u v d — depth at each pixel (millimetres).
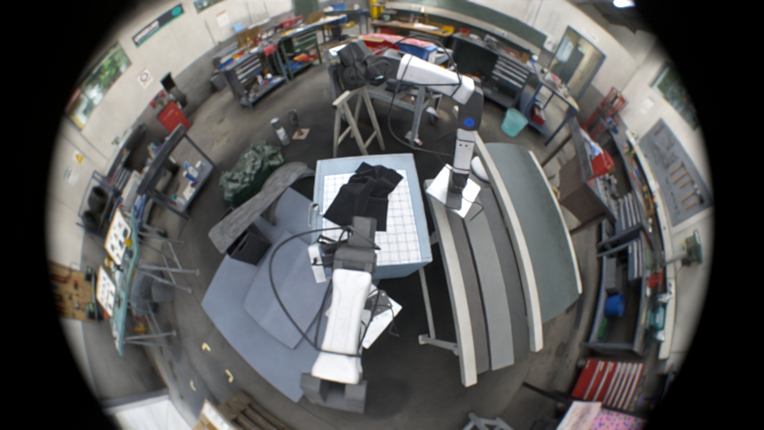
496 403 930
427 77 349
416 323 1266
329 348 223
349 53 329
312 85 2393
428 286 1367
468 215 864
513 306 700
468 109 373
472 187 763
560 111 2573
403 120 2013
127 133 1033
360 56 334
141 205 1073
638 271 556
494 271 749
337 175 798
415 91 1466
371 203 728
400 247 685
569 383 822
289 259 1382
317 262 424
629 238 866
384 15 1786
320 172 807
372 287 620
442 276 1392
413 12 1725
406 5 1589
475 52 1916
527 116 1971
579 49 1486
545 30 1357
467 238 851
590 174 639
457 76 316
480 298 752
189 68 1750
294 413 931
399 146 1855
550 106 2571
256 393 967
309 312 1257
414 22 1831
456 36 1521
